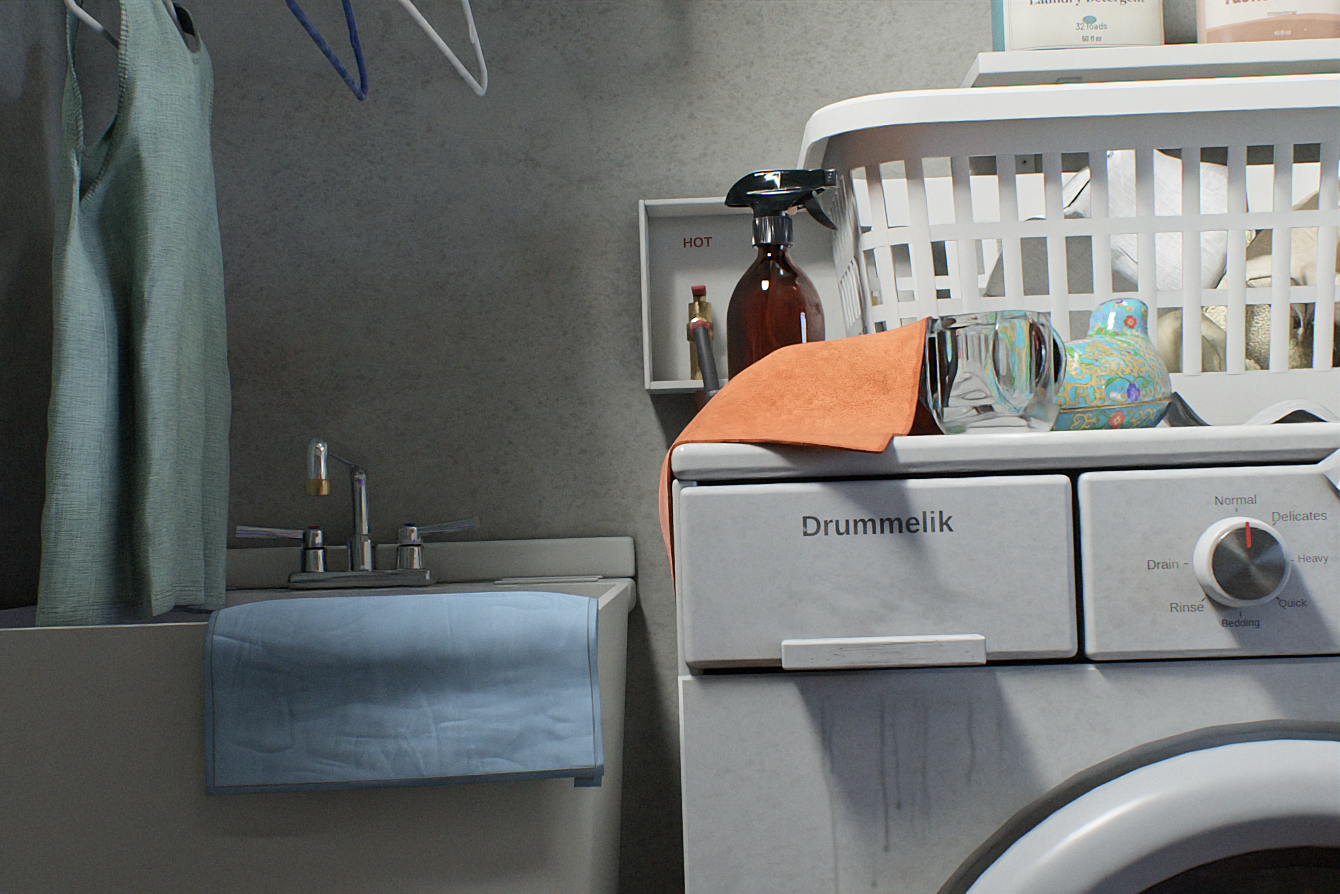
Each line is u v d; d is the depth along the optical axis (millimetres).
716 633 1031
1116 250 1434
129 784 1372
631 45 1975
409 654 1337
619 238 1969
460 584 1915
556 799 1364
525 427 1966
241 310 1981
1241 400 1332
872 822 1028
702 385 1871
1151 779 995
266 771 1339
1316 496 1021
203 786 1370
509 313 1971
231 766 1339
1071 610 1025
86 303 1542
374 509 1969
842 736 1030
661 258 1961
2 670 1372
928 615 1027
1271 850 980
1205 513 1023
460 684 1340
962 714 1029
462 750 1333
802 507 1031
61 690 1371
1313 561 1020
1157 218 1320
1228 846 979
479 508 1965
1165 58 1655
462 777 1332
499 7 1981
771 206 1348
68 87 1572
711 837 1031
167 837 1372
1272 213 1317
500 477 1965
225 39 1991
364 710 1347
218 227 1846
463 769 1332
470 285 1973
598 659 1397
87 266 1561
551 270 1970
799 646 1009
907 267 1951
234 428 1977
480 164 1977
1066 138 1316
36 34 1912
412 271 1976
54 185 1950
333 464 1972
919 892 1026
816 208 1344
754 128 1968
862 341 1137
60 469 1519
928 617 1027
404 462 1970
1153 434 1029
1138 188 1319
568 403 1965
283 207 1983
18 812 1375
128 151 1587
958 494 1028
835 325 1952
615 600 1594
